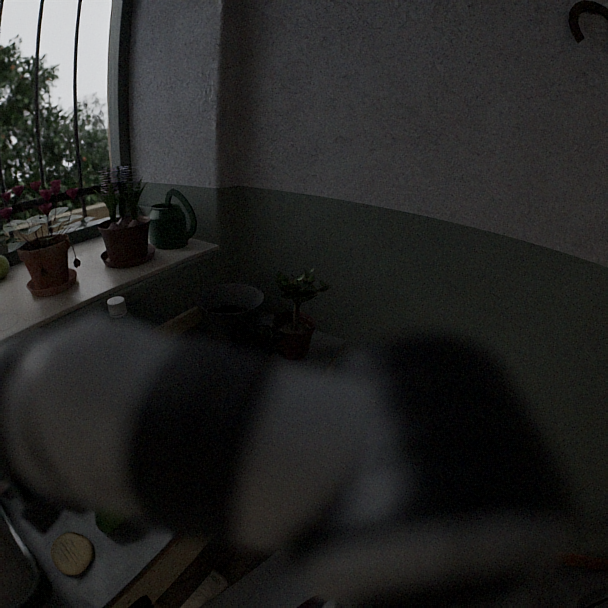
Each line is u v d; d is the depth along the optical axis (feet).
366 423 0.208
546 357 2.102
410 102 1.935
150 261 2.554
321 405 0.221
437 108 1.865
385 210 2.361
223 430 0.189
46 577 0.824
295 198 2.702
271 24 2.113
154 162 3.024
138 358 0.227
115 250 2.350
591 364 1.907
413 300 2.532
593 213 1.582
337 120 2.245
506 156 1.768
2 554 0.762
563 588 2.262
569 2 1.045
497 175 1.850
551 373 2.117
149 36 2.411
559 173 1.620
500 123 1.698
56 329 1.742
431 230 2.243
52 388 0.186
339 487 0.180
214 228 2.951
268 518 0.186
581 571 2.382
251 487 0.182
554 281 1.893
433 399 0.204
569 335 1.948
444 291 2.369
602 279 1.686
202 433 0.187
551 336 2.031
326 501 0.179
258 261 3.181
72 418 0.181
